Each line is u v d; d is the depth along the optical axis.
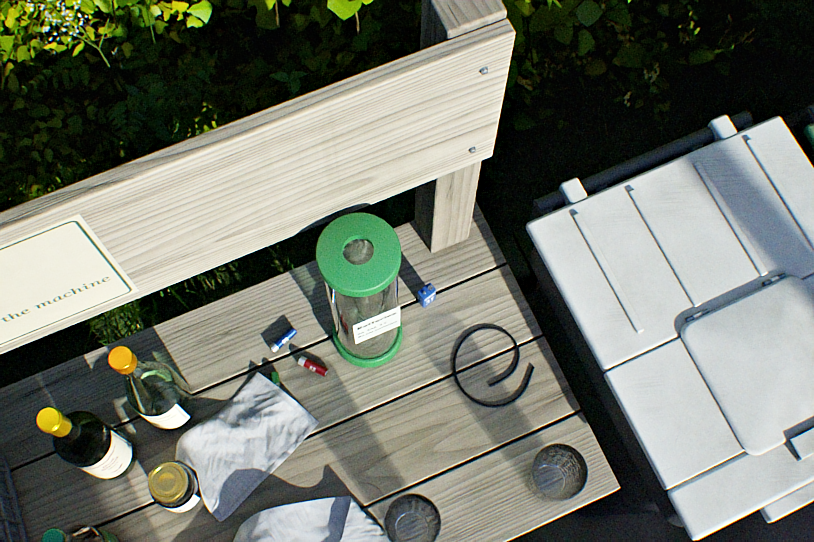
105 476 1.427
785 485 1.361
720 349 1.415
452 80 1.051
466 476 1.481
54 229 0.977
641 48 2.396
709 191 1.517
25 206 0.947
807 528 2.286
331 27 2.513
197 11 2.109
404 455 1.492
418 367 1.539
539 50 2.595
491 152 1.273
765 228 1.497
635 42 2.416
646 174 1.529
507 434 1.503
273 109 0.984
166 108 2.219
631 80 2.561
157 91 2.083
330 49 2.323
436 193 1.383
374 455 1.492
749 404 1.387
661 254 1.482
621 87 2.492
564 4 1.938
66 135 2.405
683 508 1.351
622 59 2.428
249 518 1.432
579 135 2.511
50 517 1.458
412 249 1.607
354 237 1.219
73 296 1.133
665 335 1.438
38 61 2.245
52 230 0.977
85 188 0.954
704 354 1.416
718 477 1.366
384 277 1.199
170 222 1.072
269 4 1.992
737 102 2.561
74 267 1.069
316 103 0.986
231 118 2.424
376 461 1.488
